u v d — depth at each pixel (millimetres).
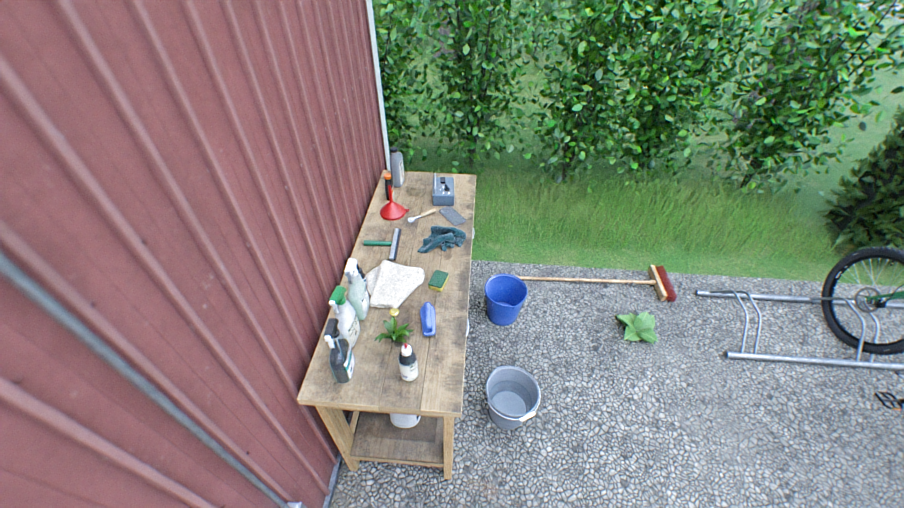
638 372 2389
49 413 570
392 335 1422
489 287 2612
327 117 1543
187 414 875
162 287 776
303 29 1309
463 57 3164
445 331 1554
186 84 815
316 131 1486
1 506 531
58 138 558
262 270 1144
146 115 722
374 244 1891
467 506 1876
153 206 752
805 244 3052
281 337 1308
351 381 1397
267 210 1159
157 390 735
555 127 3333
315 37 1424
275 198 1210
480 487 1935
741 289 2879
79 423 632
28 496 563
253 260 1110
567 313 2707
